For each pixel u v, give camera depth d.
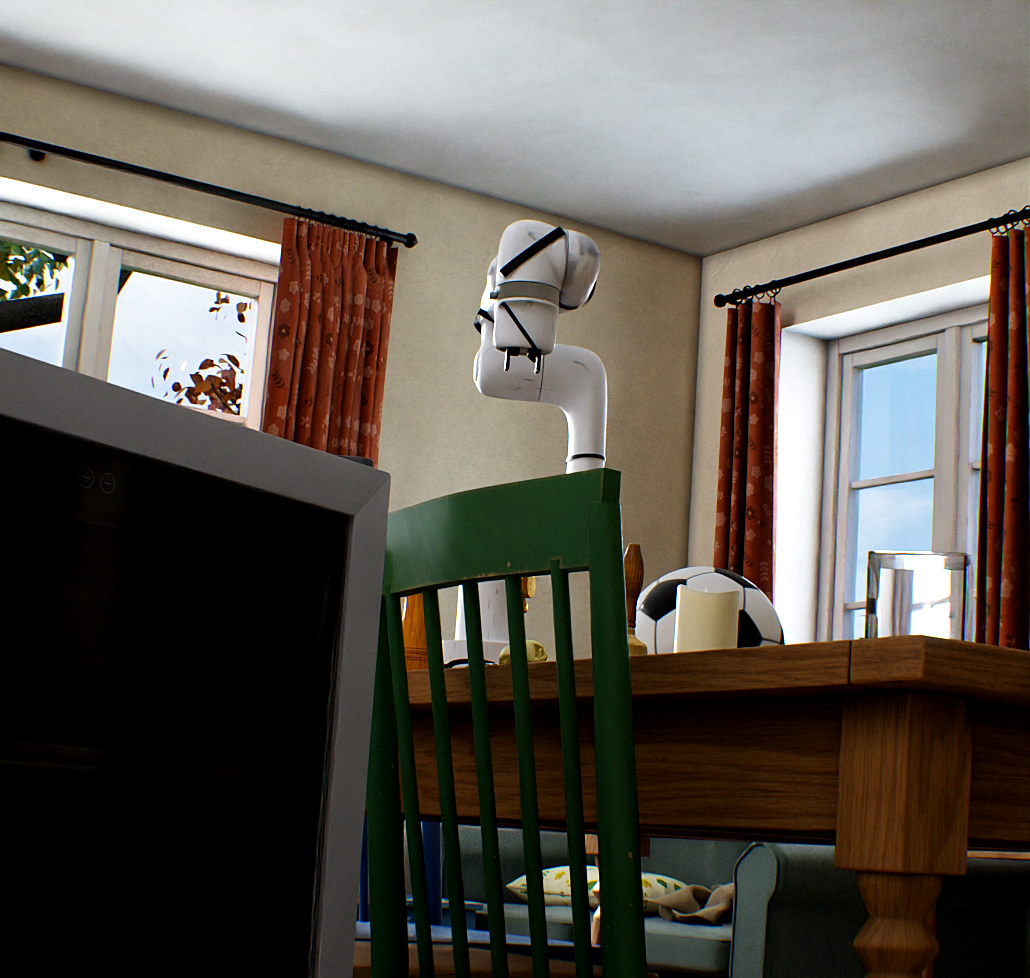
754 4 4.215
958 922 4.356
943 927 4.327
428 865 2.990
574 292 2.401
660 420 5.893
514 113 4.968
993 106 4.666
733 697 1.591
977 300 5.269
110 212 5.027
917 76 4.529
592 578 1.500
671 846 5.198
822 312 5.562
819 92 4.678
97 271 5.111
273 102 4.994
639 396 5.858
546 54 4.577
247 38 4.588
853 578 5.624
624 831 1.470
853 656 1.421
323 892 1.397
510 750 1.876
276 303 5.138
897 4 4.150
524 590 2.831
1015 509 4.704
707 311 6.003
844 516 5.644
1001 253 4.882
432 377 5.449
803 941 4.086
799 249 5.689
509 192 5.579
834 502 5.677
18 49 4.718
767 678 1.495
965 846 1.438
